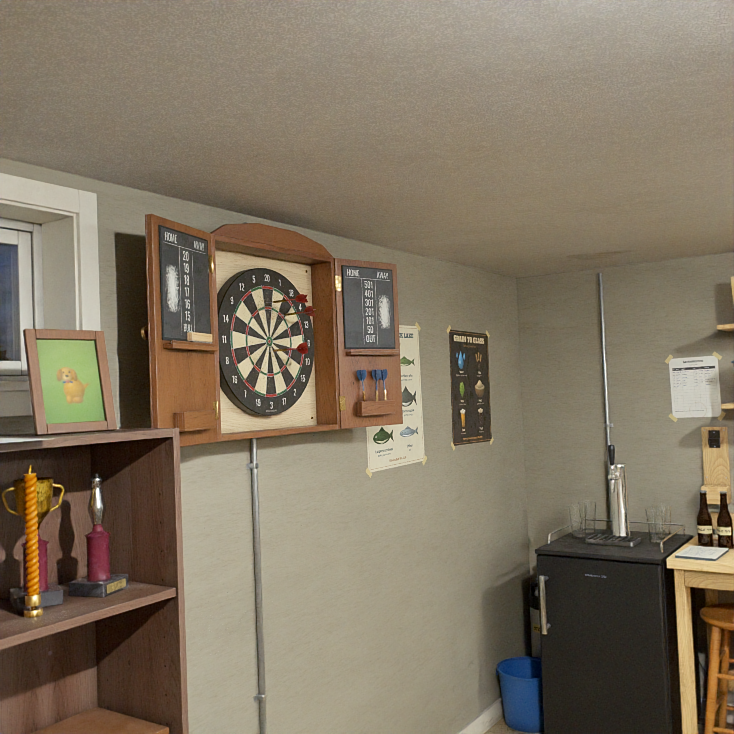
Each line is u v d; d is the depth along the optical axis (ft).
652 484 12.676
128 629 6.178
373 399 9.097
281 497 8.518
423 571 10.861
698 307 12.313
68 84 4.721
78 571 6.295
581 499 13.307
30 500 5.265
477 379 12.504
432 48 4.424
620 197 8.186
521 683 11.912
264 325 8.067
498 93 5.143
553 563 11.250
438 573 11.194
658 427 12.631
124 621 6.204
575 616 11.071
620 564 10.735
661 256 12.209
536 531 13.738
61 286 6.637
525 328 13.871
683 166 7.089
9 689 5.772
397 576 10.317
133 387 6.973
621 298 12.963
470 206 8.322
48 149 5.910
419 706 10.596
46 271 6.751
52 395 5.662
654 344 12.672
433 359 11.392
